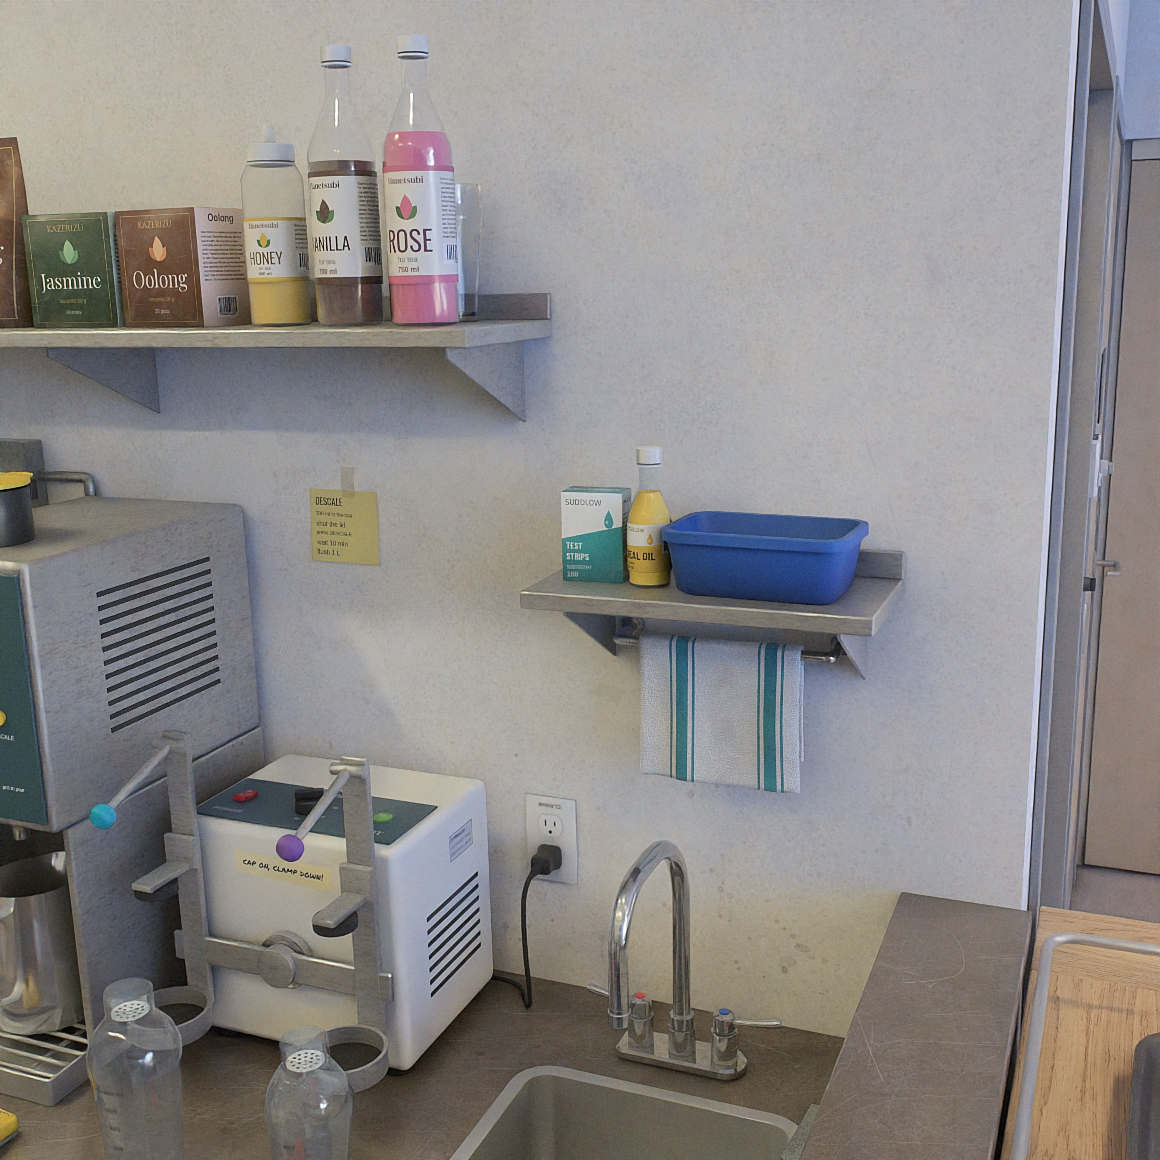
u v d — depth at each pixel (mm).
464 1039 1612
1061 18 1275
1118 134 3165
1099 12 1578
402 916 1481
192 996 1574
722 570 1366
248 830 1531
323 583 1746
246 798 1593
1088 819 4024
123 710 1540
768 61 1387
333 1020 1541
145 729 1579
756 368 1463
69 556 1447
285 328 1456
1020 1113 1088
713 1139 1470
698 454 1510
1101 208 2350
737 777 1502
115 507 1717
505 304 1548
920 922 1458
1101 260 2369
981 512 1404
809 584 1332
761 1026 1504
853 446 1441
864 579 1447
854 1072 1190
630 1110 1504
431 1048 1595
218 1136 1441
